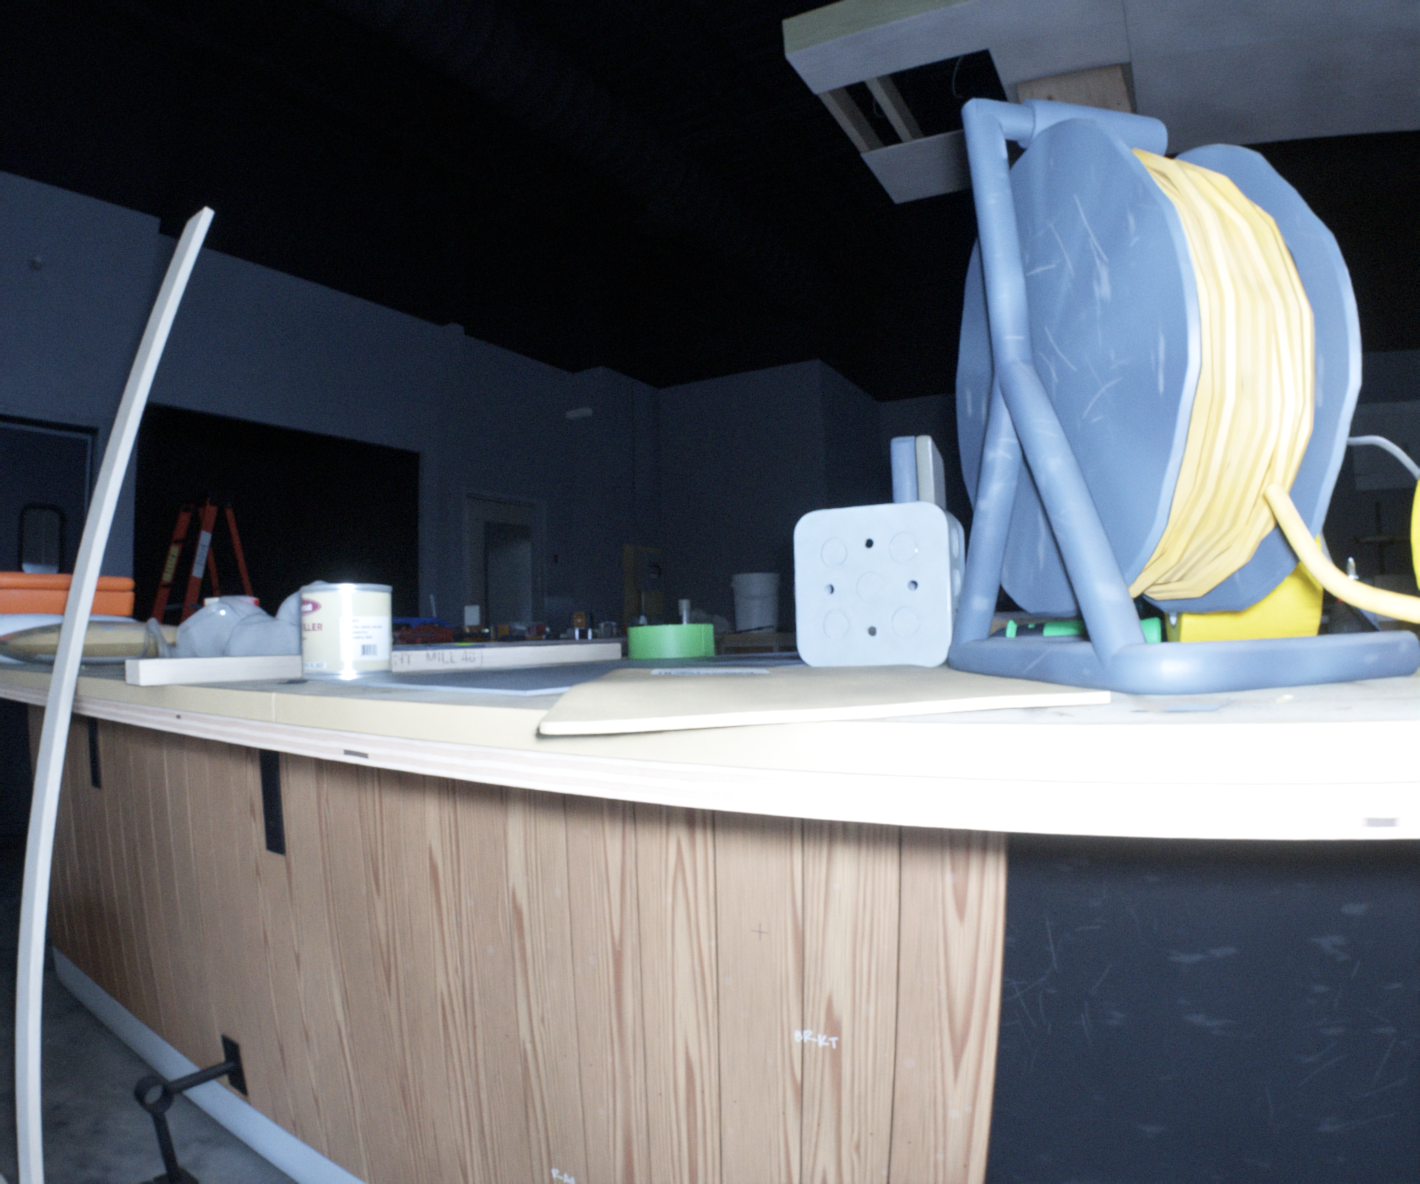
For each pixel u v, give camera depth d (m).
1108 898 0.591
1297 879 0.515
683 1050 0.771
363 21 2.838
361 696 0.435
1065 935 0.607
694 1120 0.763
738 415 7.444
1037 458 0.395
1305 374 0.323
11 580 1.147
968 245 7.247
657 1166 0.786
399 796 0.988
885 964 0.668
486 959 0.911
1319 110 2.138
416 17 2.883
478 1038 0.921
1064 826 0.246
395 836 0.993
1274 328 0.317
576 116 3.777
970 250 7.276
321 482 6.464
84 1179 1.052
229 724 0.501
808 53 2.206
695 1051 0.764
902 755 0.271
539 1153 0.874
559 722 0.286
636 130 4.109
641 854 0.798
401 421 5.594
